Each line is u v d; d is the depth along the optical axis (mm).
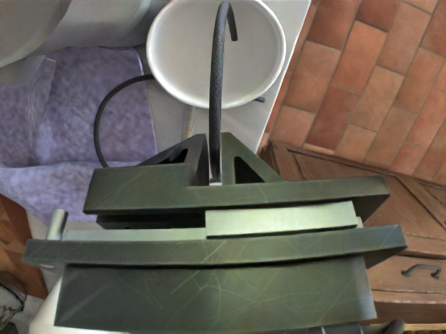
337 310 58
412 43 973
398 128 1169
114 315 58
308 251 64
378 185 74
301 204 75
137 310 59
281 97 1115
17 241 331
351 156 1247
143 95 227
